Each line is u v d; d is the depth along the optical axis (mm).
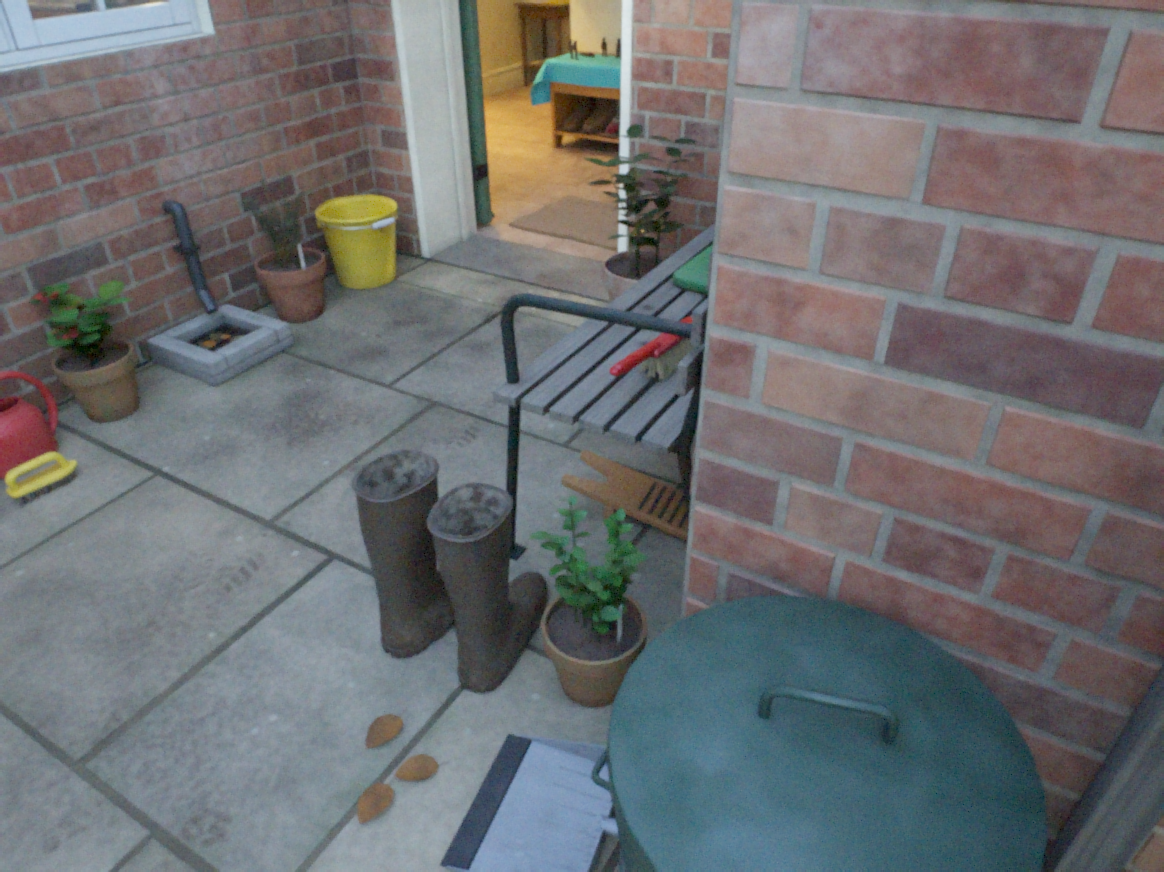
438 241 3144
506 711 1405
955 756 708
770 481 916
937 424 781
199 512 1859
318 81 2706
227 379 2355
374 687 1447
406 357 2467
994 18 596
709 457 948
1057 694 860
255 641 1536
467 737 1362
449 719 1391
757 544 972
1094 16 566
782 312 806
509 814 1239
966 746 720
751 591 1015
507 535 1277
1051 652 842
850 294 760
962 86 628
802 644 811
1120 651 801
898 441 813
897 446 817
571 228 3362
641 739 742
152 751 1337
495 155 4327
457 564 1232
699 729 734
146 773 1303
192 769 1310
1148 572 742
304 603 1618
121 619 1583
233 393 2300
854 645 815
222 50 2374
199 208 2462
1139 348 658
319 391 2305
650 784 705
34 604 1617
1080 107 595
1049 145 618
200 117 2381
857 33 647
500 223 3442
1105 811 836
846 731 721
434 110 2913
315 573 1696
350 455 2044
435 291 2870
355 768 1312
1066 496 752
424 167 2954
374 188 3080
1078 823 883
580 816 1237
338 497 1901
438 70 2870
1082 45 575
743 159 748
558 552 1330
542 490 1918
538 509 1859
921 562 867
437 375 2376
